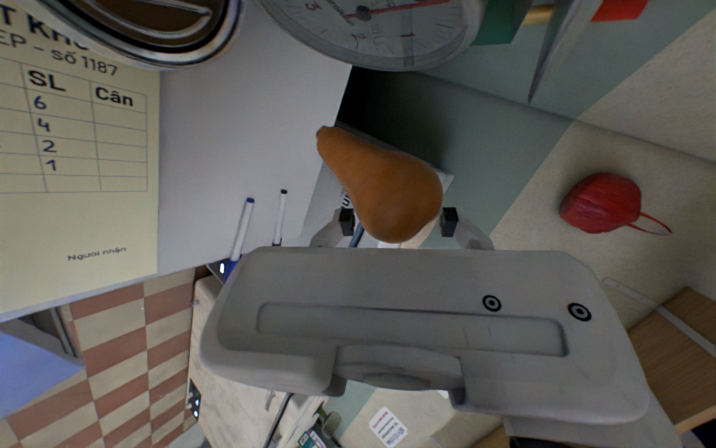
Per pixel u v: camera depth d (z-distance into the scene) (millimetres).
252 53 201
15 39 114
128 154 169
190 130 195
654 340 698
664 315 712
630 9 299
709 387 526
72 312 828
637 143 710
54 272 172
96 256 187
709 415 509
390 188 137
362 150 158
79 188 159
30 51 118
